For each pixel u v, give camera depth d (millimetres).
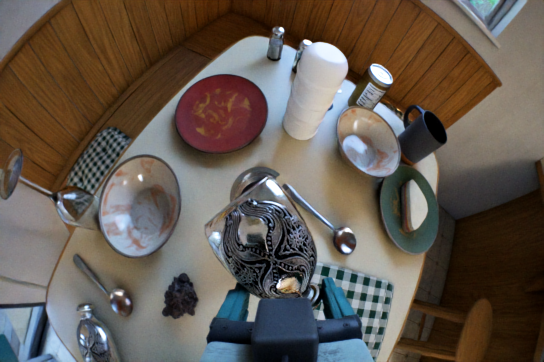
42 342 439
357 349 81
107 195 251
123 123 652
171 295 236
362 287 321
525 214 649
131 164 275
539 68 297
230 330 102
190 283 269
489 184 890
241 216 160
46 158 430
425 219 389
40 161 404
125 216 276
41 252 484
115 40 512
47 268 529
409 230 352
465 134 821
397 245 343
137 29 574
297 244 168
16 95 220
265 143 390
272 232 162
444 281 1125
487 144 749
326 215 361
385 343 290
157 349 227
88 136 601
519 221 684
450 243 1246
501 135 650
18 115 253
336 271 324
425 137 353
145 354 218
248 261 161
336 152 412
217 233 161
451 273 1106
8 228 283
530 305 376
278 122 412
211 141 358
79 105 504
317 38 934
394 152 381
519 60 364
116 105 672
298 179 376
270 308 96
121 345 211
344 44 883
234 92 410
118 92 672
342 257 339
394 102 962
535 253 481
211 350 83
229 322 110
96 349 167
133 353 212
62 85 391
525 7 202
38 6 157
